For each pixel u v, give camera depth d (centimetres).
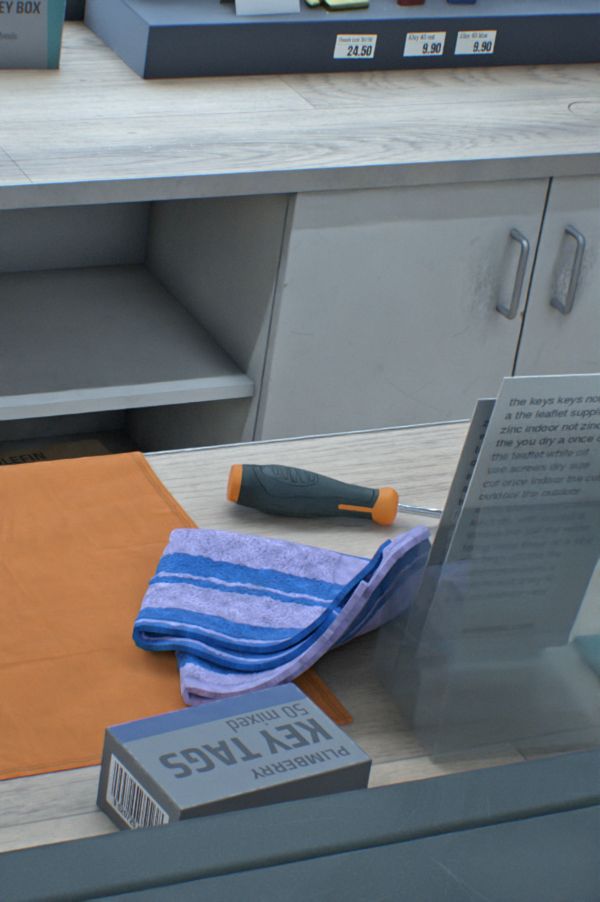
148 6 323.9
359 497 173.6
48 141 299.6
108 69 322.7
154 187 295.1
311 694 155.8
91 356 320.3
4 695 151.3
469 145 316.8
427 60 337.9
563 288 330.3
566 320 333.0
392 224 313.8
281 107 319.4
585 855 104.3
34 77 316.8
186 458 179.5
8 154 294.6
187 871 99.9
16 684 152.4
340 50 331.4
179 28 319.8
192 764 139.2
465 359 328.8
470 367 329.8
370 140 313.7
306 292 313.1
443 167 311.4
